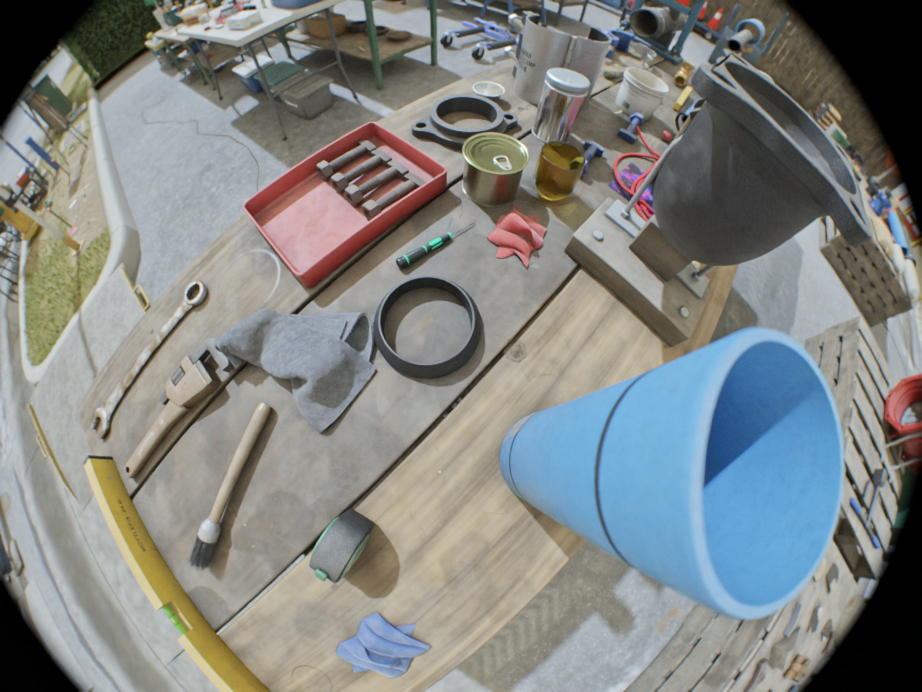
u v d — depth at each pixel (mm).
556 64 493
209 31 1042
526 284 464
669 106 655
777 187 137
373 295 457
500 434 402
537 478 233
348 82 1658
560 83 428
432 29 1628
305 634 319
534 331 443
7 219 1081
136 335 441
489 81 635
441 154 544
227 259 480
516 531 366
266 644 309
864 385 762
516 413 410
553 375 425
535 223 480
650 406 114
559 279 467
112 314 1194
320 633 321
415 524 370
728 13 2484
